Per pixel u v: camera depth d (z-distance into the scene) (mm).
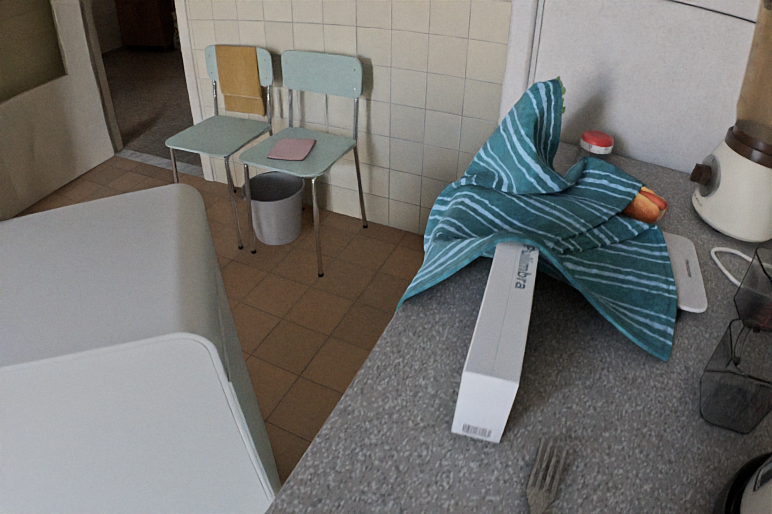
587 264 586
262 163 1764
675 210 742
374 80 1869
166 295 565
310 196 2357
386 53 1783
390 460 397
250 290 1876
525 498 365
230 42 2045
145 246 646
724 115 782
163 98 3810
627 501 355
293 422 1395
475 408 390
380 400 450
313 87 1901
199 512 754
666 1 726
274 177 2178
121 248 642
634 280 561
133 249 640
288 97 1980
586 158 763
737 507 310
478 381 369
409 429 423
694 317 536
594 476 378
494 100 1711
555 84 674
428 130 1895
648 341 487
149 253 633
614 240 623
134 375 529
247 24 1957
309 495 368
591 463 388
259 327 1714
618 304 527
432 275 558
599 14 792
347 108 1993
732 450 383
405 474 386
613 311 498
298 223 2122
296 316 1766
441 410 440
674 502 349
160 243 653
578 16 811
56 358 474
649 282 557
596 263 588
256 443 733
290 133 1991
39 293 557
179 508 727
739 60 716
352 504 363
